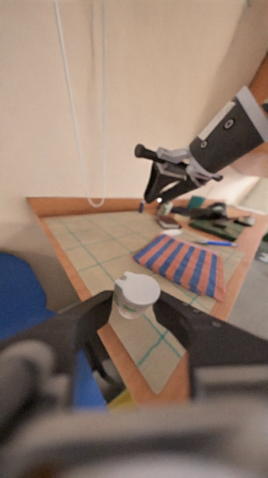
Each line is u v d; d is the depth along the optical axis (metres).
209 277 0.175
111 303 0.103
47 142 0.227
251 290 1.189
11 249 0.318
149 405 0.072
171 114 0.330
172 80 0.279
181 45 0.247
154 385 0.079
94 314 0.079
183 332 0.068
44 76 0.180
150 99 0.278
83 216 0.335
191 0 0.215
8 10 0.138
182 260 0.201
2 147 0.200
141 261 0.184
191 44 0.256
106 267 0.170
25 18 0.146
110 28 0.185
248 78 0.402
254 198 1.738
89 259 0.180
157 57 0.238
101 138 0.272
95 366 0.344
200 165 0.126
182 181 0.191
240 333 0.053
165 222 0.336
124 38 0.199
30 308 0.392
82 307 0.076
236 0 0.251
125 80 0.233
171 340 0.103
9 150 0.206
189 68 0.283
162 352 0.095
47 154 0.238
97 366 0.344
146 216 0.425
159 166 0.132
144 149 0.103
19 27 0.148
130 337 0.101
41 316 0.414
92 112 0.236
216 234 0.347
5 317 0.356
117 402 0.430
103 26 0.174
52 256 0.414
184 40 0.245
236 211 0.884
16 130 0.197
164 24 0.215
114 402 0.429
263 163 0.594
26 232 0.312
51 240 0.210
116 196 0.405
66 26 0.164
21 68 0.165
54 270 0.465
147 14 0.197
